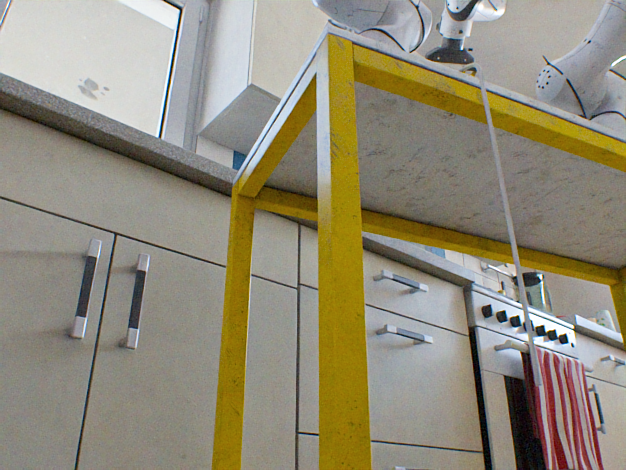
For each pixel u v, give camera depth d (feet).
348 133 1.896
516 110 2.372
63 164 2.964
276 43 5.927
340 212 1.734
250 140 6.274
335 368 1.499
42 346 2.564
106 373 2.710
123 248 3.015
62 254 2.785
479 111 2.322
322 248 1.736
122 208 3.099
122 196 3.127
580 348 6.124
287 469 3.164
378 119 2.550
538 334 5.413
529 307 5.760
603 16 3.649
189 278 3.214
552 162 2.822
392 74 2.142
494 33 9.069
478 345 4.722
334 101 1.937
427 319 4.504
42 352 2.554
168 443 2.779
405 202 3.229
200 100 6.444
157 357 2.912
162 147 3.265
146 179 3.271
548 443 4.457
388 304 4.259
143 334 2.909
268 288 3.562
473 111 2.323
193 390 2.974
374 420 3.732
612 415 6.069
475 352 4.762
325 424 1.483
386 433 3.758
